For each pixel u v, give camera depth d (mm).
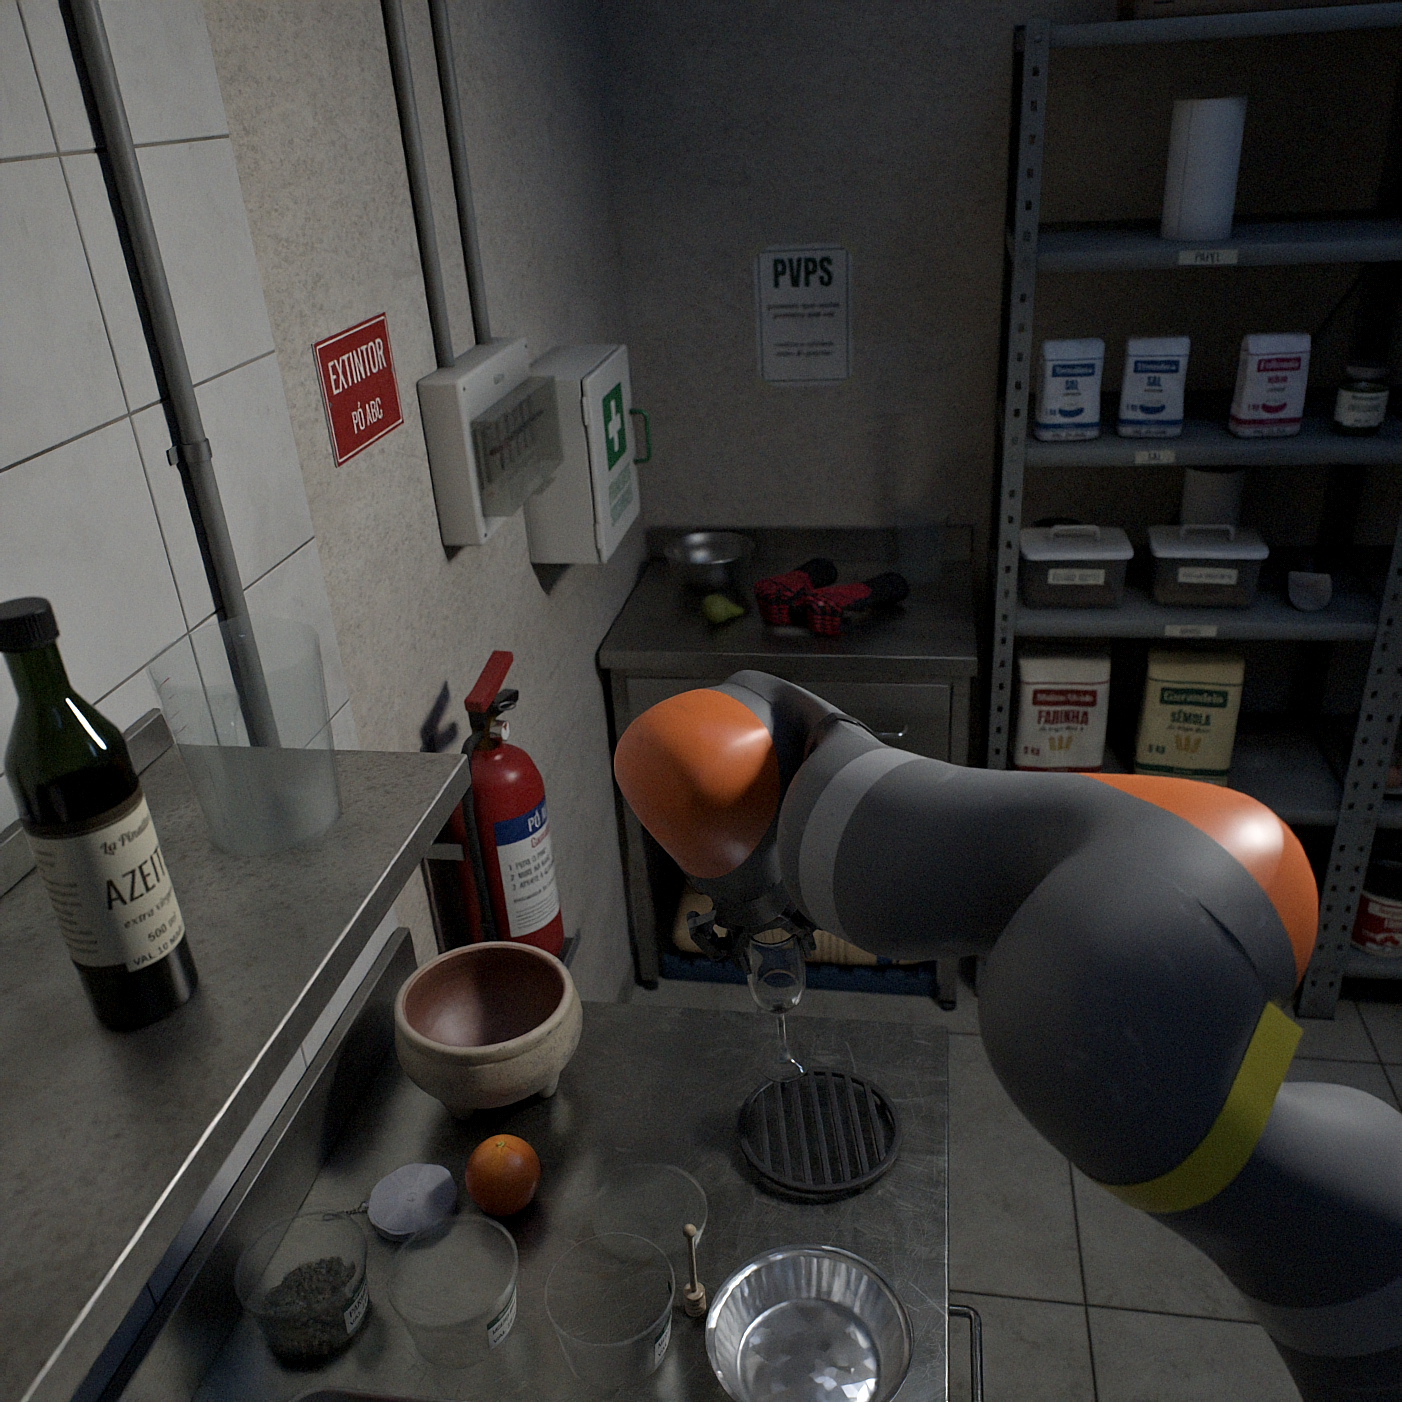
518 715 2072
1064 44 1963
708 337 2720
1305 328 2509
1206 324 2537
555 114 2185
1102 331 2577
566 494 2043
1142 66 2348
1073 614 2430
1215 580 2379
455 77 1674
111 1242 612
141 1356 1058
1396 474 2608
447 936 1786
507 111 1944
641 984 2960
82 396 980
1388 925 2624
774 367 2723
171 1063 724
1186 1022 609
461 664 1813
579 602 2415
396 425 1565
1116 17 2319
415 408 1629
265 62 1247
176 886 889
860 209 2548
